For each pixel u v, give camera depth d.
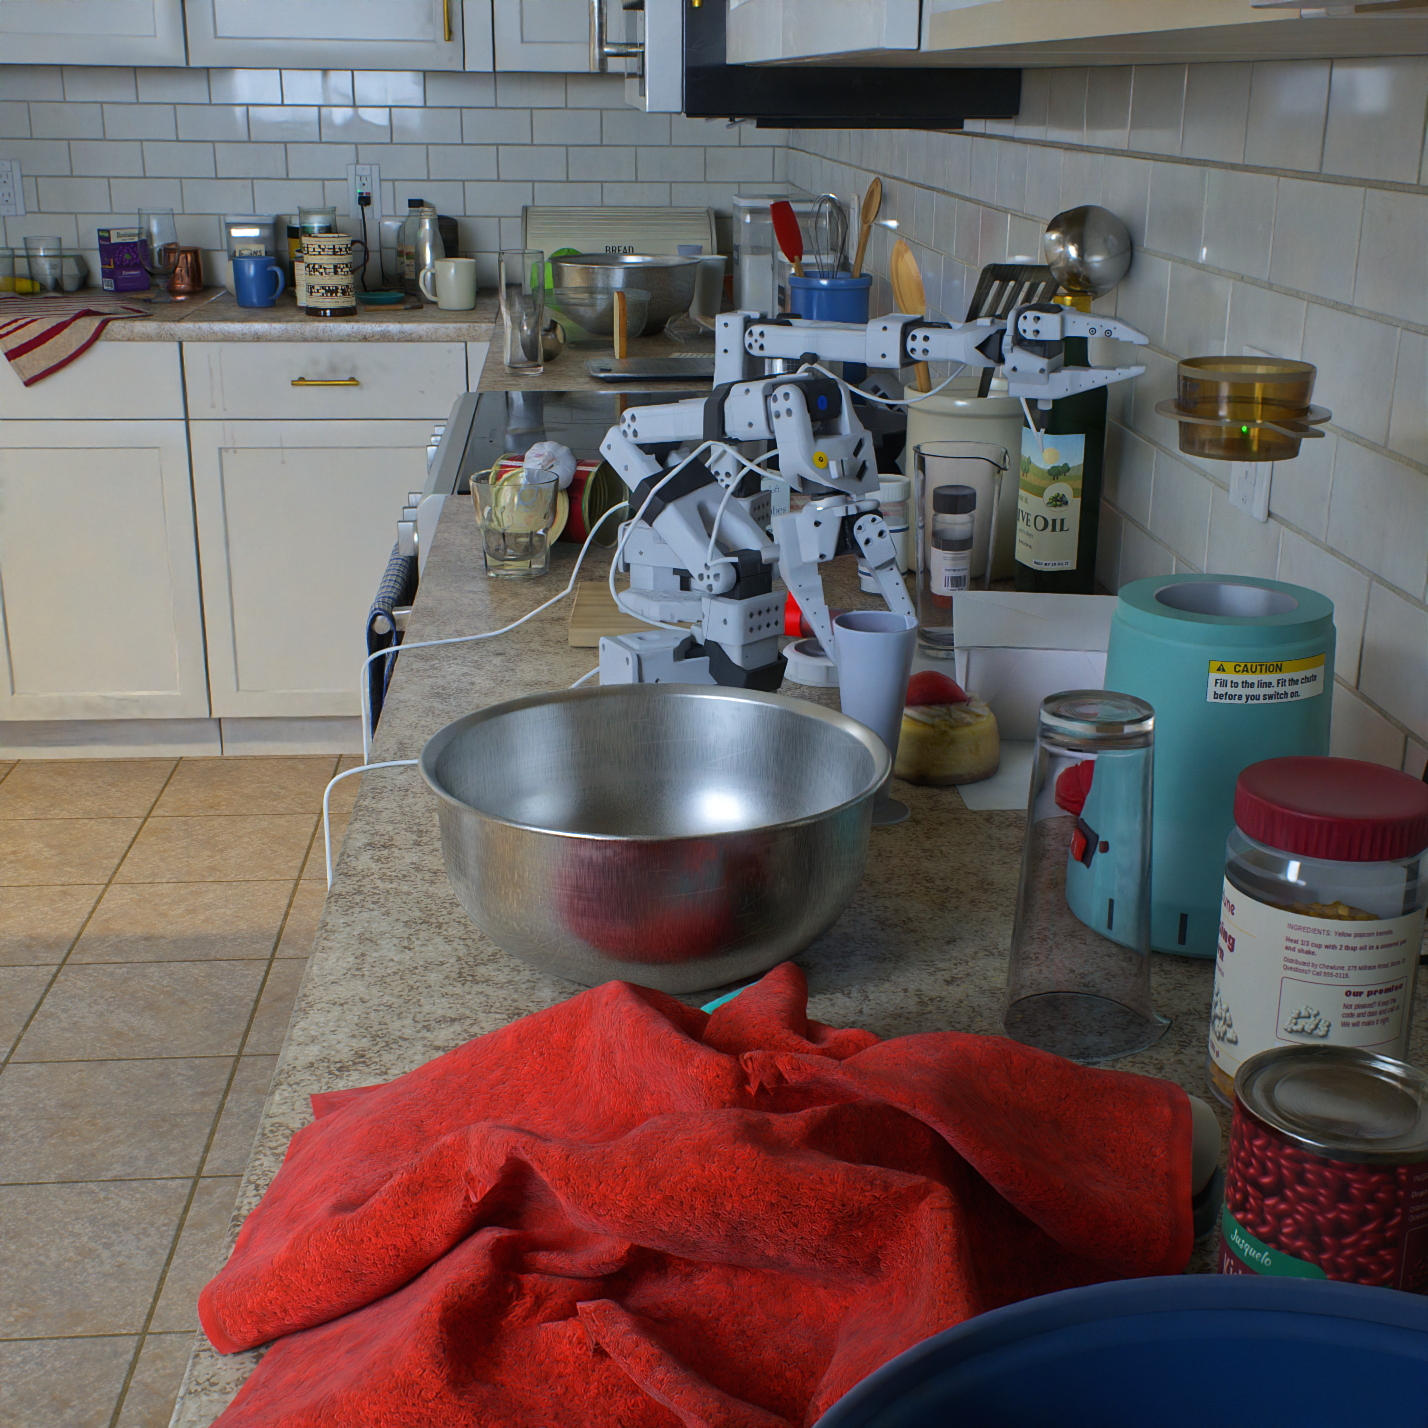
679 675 1.286
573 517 1.890
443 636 1.619
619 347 3.185
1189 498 1.540
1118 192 1.728
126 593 3.877
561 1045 0.802
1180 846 1.016
